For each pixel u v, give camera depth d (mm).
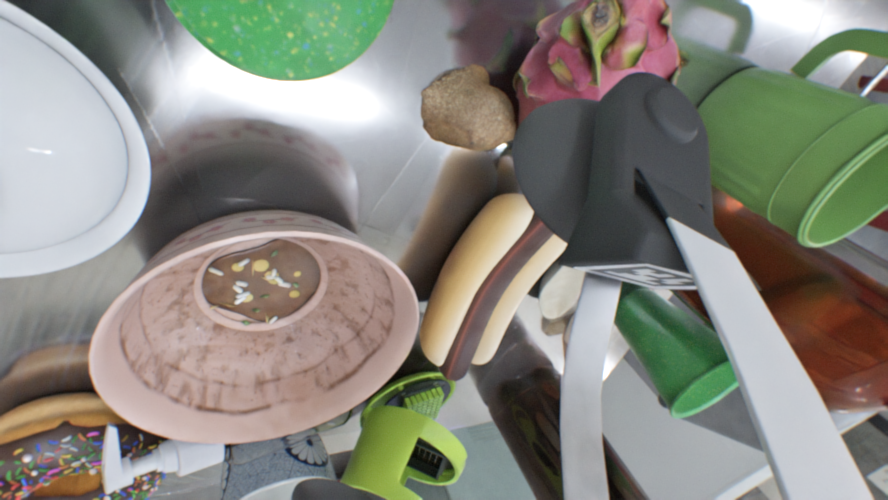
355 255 251
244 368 274
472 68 228
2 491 231
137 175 161
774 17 285
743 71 300
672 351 385
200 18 89
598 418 75
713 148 300
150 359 229
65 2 159
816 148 250
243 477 303
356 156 238
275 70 100
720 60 291
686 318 403
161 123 194
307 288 273
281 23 95
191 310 245
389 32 205
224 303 256
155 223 221
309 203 246
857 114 247
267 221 188
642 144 79
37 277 217
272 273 254
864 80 1609
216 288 248
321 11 96
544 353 455
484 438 1922
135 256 228
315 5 95
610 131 80
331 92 212
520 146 97
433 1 204
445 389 393
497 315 312
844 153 240
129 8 166
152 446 267
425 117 235
